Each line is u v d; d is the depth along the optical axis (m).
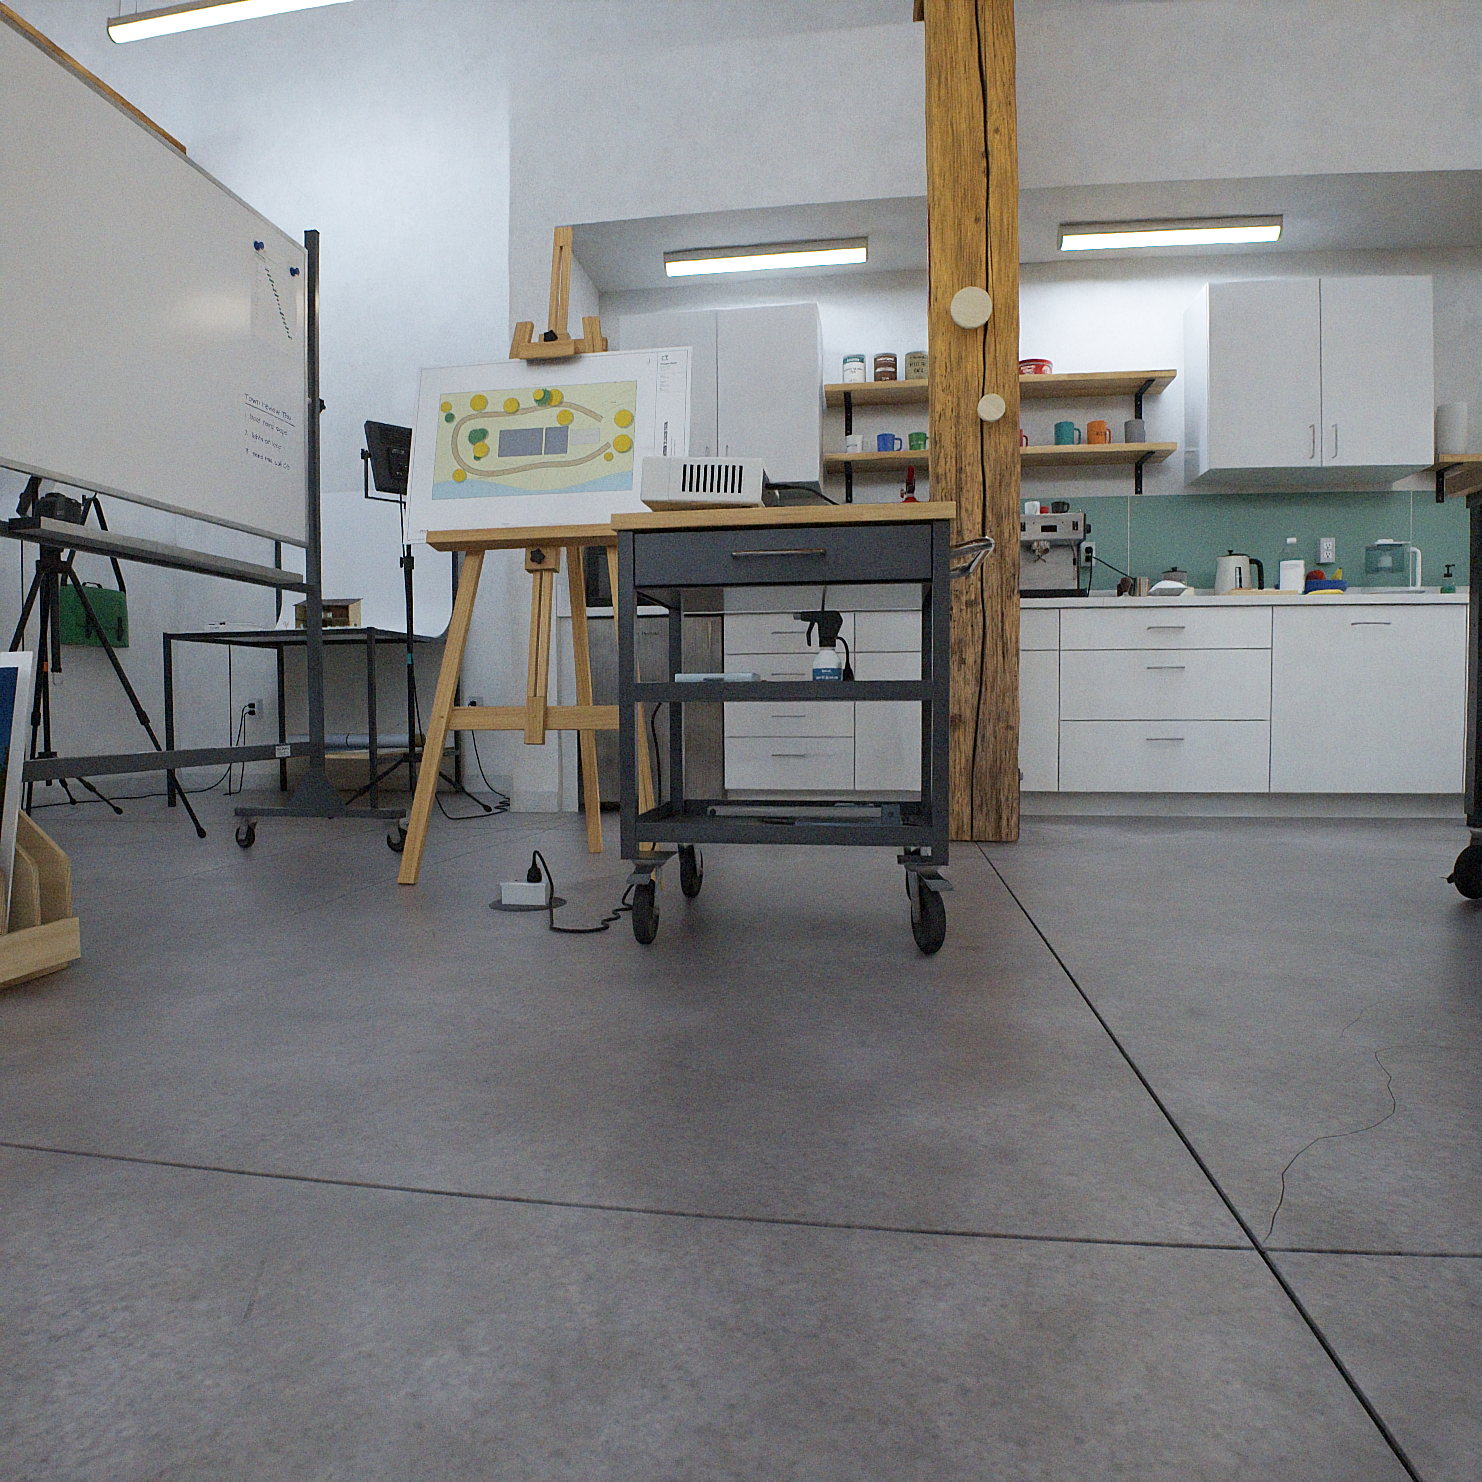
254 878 2.469
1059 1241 0.772
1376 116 3.395
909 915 2.011
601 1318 0.678
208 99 5.082
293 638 4.648
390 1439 0.557
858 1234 0.789
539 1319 0.677
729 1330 0.665
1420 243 3.941
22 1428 0.551
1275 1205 0.817
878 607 2.100
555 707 2.406
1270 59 3.442
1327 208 3.686
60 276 1.951
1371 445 3.757
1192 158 3.506
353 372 5.019
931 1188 0.865
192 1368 0.614
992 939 1.797
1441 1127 0.956
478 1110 1.041
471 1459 0.543
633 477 2.408
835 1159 0.925
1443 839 3.011
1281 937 1.775
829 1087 1.103
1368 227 3.824
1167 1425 0.562
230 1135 0.970
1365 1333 0.639
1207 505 4.174
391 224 4.948
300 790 2.948
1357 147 3.411
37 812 4.056
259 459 2.642
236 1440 0.552
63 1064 1.156
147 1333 0.649
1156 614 3.639
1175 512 4.196
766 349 4.116
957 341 3.017
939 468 3.049
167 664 4.239
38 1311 0.668
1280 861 2.635
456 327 4.919
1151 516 4.213
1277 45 3.435
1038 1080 1.114
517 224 3.923
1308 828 3.325
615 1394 0.600
